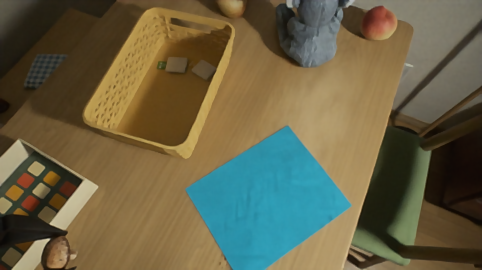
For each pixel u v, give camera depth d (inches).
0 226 13.17
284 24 28.28
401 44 28.74
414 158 34.75
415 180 33.67
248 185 23.03
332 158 23.92
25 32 44.51
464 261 23.17
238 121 25.43
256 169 23.54
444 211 49.37
